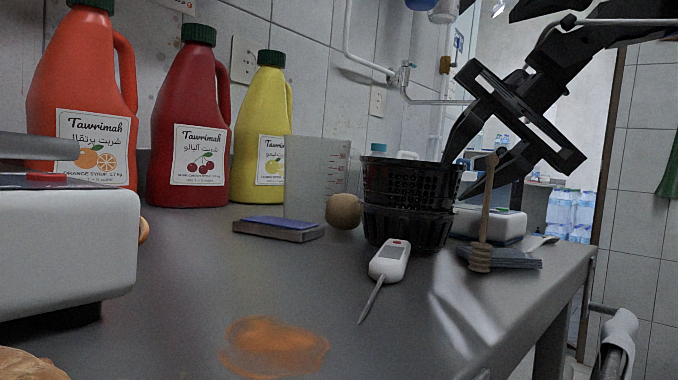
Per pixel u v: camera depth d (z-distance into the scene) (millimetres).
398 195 466
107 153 550
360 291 332
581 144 5134
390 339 249
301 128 1039
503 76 5612
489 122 5714
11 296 196
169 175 638
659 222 2175
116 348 211
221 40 830
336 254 447
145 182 729
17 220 194
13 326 225
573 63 424
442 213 469
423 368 218
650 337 2202
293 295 308
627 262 2248
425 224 468
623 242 2256
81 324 231
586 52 420
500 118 477
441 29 1581
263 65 793
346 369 209
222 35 831
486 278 407
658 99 2173
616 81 2269
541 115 433
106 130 544
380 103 1306
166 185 639
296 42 992
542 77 444
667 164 2150
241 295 299
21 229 196
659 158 2172
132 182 586
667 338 2165
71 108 513
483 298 343
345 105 1170
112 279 231
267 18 915
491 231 586
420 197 463
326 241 508
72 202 212
